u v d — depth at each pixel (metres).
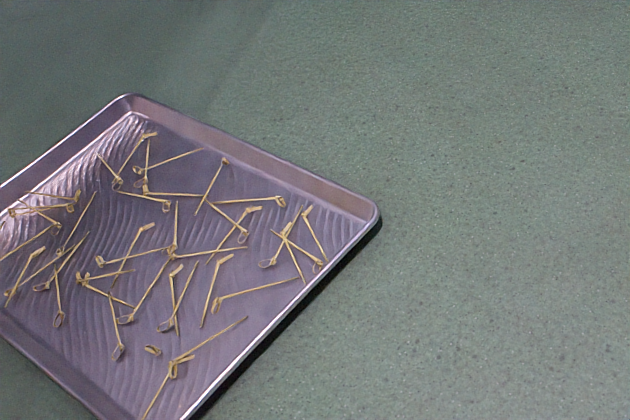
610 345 0.594
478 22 0.899
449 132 0.771
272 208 0.708
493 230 0.680
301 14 0.931
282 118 0.796
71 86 0.867
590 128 0.766
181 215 0.707
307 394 0.577
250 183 0.731
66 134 0.805
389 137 0.769
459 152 0.750
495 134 0.766
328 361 0.596
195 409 0.547
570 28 0.883
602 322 0.609
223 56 0.881
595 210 0.691
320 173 0.738
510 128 0.771
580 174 0.723
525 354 0.592
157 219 0.706
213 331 0.618
